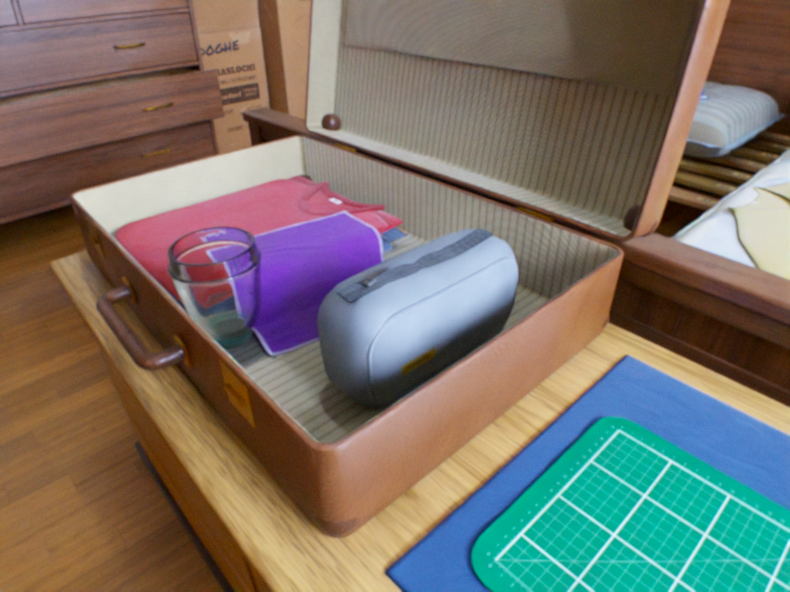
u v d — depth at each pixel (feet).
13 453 3.389
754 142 6.094
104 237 1.973
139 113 5.804
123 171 6.425
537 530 1.271
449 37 2.366
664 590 1.131
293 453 1.184
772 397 1.825
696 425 1.559
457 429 1.419
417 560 1.221
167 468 2.421
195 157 6.994
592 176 2.036
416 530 1.299
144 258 2.175
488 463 1.472
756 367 1.846
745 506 1.304
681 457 1.447
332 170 2.929
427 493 1.391
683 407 1.625
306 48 7.420
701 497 1.333
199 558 2.782
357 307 1.417
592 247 1.871
